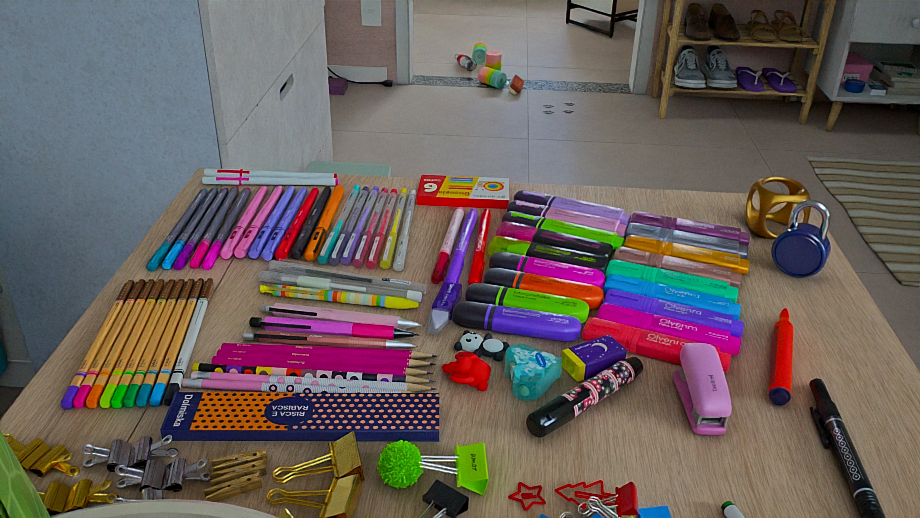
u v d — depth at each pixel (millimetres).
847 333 688
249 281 741
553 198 862
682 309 692
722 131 3013
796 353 664
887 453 569
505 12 4364
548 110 3162
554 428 572
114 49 1328
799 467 556
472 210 845
